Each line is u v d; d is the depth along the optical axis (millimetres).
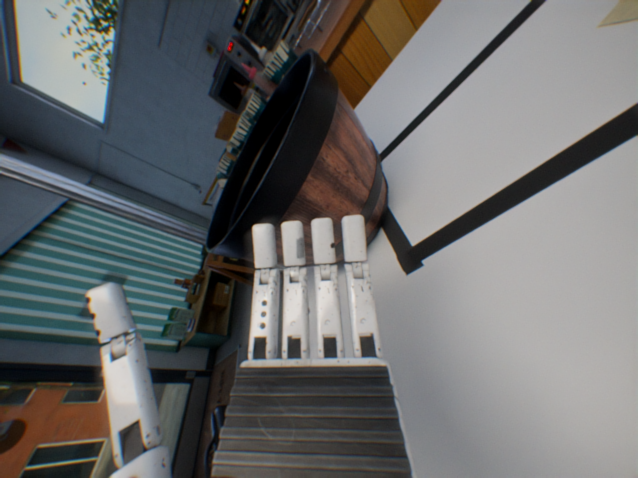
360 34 638
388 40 656
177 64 2529
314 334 368
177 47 2419
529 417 156
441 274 240
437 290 237
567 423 142
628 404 129
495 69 283
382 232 332
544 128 215
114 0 5348
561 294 165
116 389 97
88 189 310
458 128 294
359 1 573
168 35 2343
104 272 2581
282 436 80
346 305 335
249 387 94
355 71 702
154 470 83
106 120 2819
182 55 2472
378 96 495
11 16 2154
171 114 2885
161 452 89
